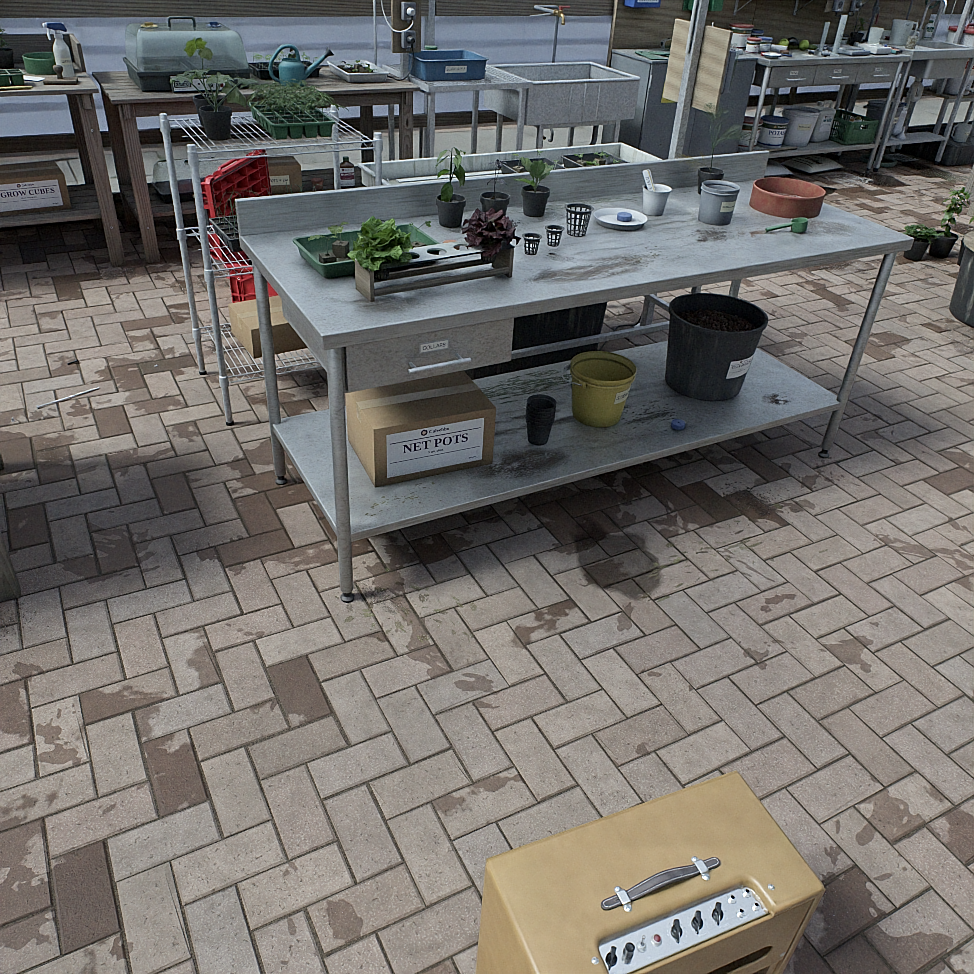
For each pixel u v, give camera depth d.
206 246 2.803
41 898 1.705
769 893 1.354
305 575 2.534
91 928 1.662
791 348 4.028
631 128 5.780
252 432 3.166
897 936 1.738
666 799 1.485
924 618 2.528
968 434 3.448
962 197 5.032
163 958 1.624
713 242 2.607
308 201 2.466
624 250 2.504
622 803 1.959
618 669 2.295
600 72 5.536
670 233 2.654
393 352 2.076
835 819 1.952
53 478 2.863
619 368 2.899
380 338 2.008
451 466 2.581
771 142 6.345
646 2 5.586
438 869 1.802
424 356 2.125
